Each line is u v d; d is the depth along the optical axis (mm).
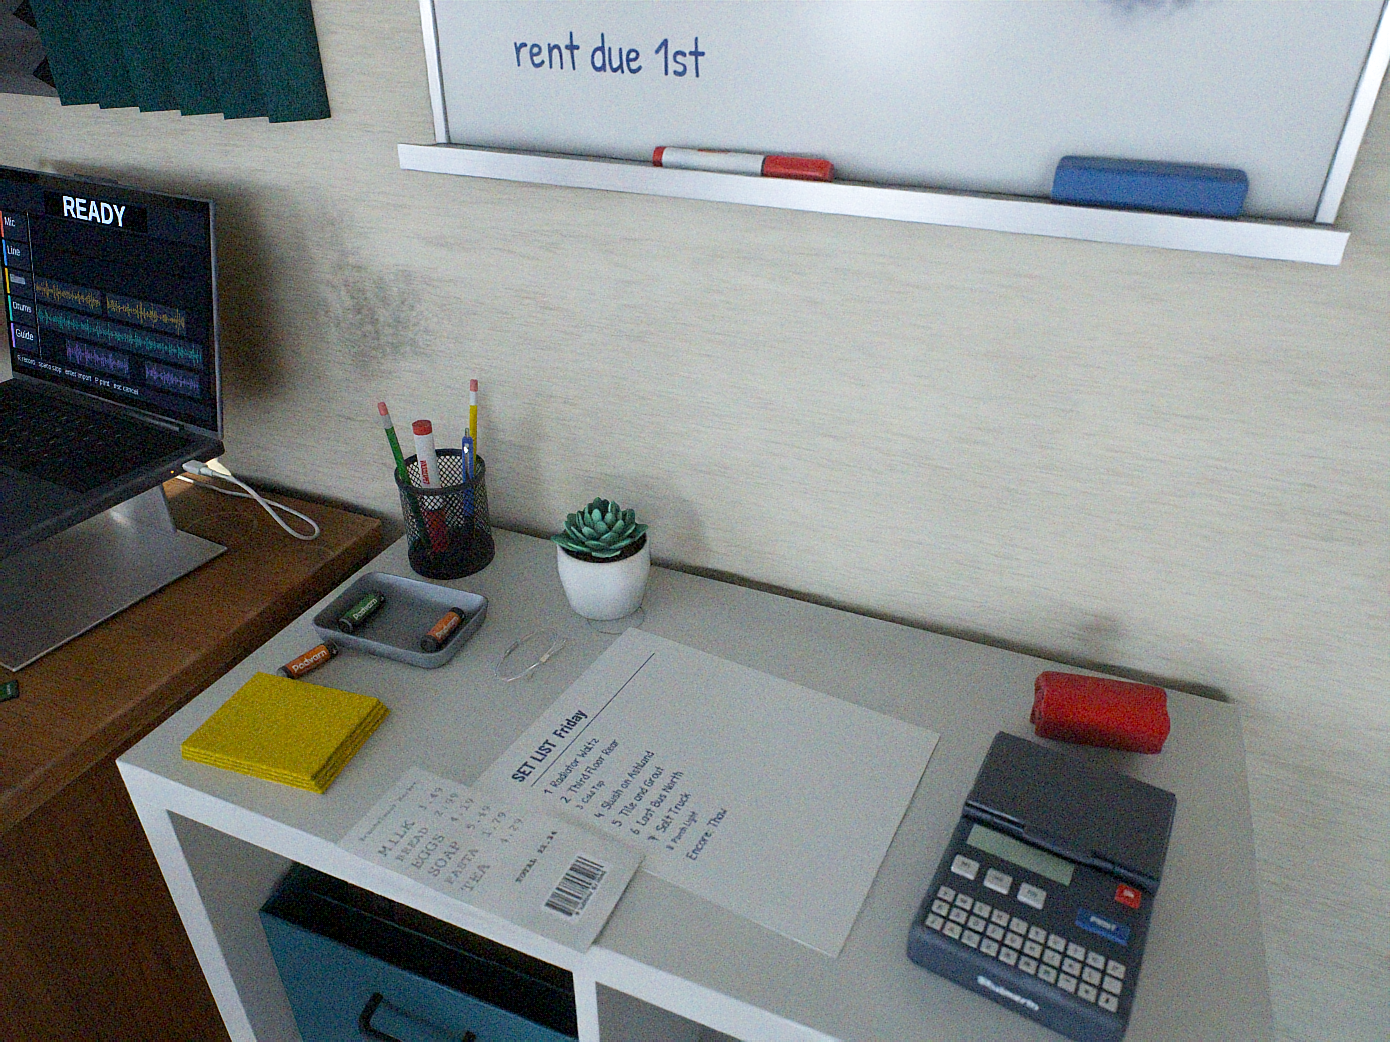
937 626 866
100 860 823
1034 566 802
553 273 845
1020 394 737
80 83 906
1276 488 698
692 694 772
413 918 892
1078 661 828
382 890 646
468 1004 753
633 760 709
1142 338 685
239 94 839
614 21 709
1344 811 800
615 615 851
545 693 773
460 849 637
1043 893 568
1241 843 650
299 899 859
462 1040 769
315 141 874
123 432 914
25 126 1004
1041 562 797
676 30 695
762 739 729
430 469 894
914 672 799
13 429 917
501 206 833
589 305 846
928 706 764
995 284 706
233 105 840
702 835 650
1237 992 557
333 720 721
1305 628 739
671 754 715
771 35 672
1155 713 685
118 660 842
